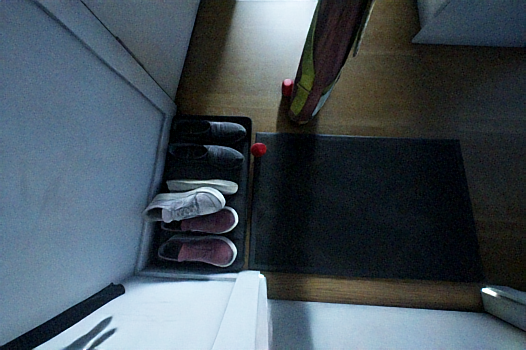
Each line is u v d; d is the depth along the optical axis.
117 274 0.459
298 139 0.655
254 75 0.718
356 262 0.570
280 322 0.443
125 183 0.469
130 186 0.487
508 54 0.731
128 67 0.445
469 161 0.641
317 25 0.328
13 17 0.252
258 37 0.755
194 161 0.616
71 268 0.347
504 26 0.658
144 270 0.529
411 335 0.423
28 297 0.285
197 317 0.353
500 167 0.635
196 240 0.541
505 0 0.578
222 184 0.530
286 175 0.628
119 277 0.466
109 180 0.421
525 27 0.658
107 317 0.339
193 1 0.732
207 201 0.489
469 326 0.468
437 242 0.580
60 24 0.306
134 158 0.496
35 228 0.289
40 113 0.287
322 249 0.578
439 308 0.542
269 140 0.655
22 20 0.261
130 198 0.490
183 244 0.506
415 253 0.574
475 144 0.653
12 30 0.251
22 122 0.267
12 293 0.266
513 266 0.570
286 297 0.551
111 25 0.403
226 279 0.515
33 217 0.285
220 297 0.429
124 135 0.458
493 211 0.605
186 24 0.703
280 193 0.616
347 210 0.603
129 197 0.486
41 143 0.290
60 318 0.219
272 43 0.748
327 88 0.432
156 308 0.374
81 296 0.369
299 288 0.555
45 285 0.306
